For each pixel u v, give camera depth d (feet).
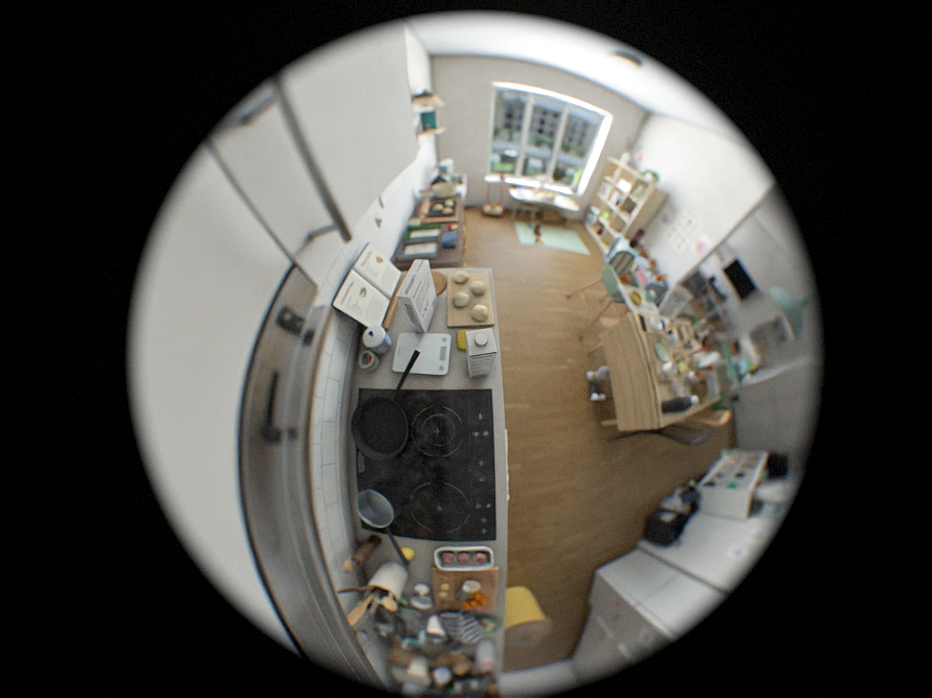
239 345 0.194
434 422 1.984
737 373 2.424
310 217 0.336
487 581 1.186
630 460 4.289
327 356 1.638
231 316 0.167
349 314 1.865
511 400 5.017
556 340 5.721
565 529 3.589
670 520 2.462
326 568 0.192
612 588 1.683
